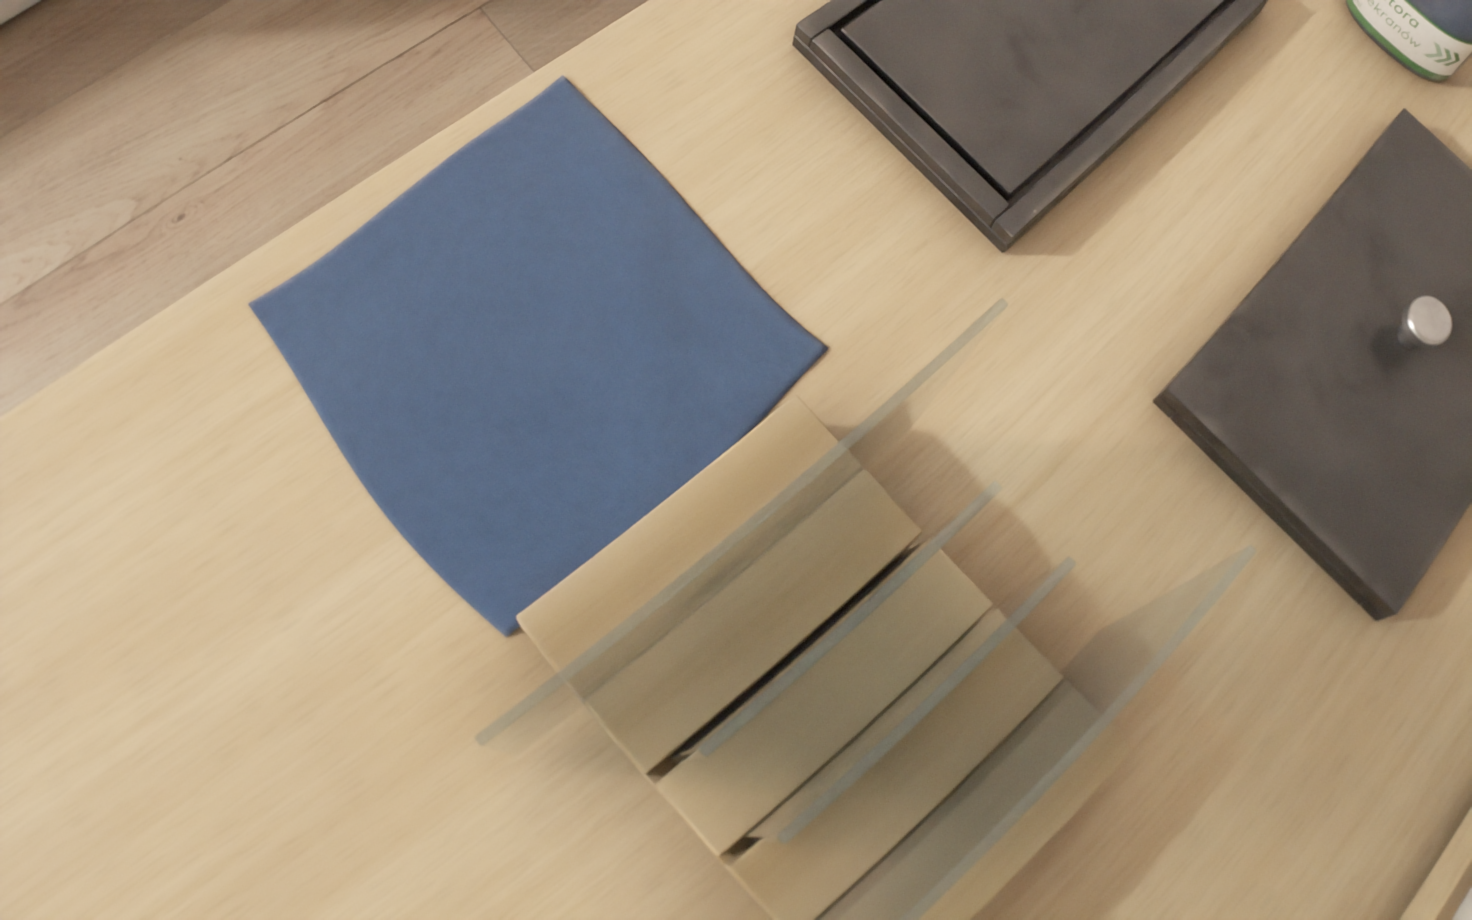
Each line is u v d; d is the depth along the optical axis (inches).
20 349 43.21
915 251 18.98
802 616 14.44
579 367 17.23
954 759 13.51
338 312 17.20
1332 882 13.66
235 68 52.25
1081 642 15.60
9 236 45.90
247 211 48.36
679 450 16.66
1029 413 17.59
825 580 14.74
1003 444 17.26
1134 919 13.31
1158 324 18.66
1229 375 17.58
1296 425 17.17
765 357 17.65
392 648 14.54
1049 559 16.29
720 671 13.91
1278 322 18.18
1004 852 12.84
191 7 53.80
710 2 21.34
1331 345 18.02
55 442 15.34
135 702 13.48
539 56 54.63
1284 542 16.67
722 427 16.93
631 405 16.95
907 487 16.74
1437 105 21.92
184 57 52.22
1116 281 19.04
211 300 17.02
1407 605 16.15
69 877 12.03
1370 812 14.26
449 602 15.02
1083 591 16.04
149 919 11.93
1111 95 20.40
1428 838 14.04
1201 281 19.19
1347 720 15.07
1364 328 18.25
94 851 12.27
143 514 15.00
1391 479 16.75
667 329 17.70
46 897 11.84
